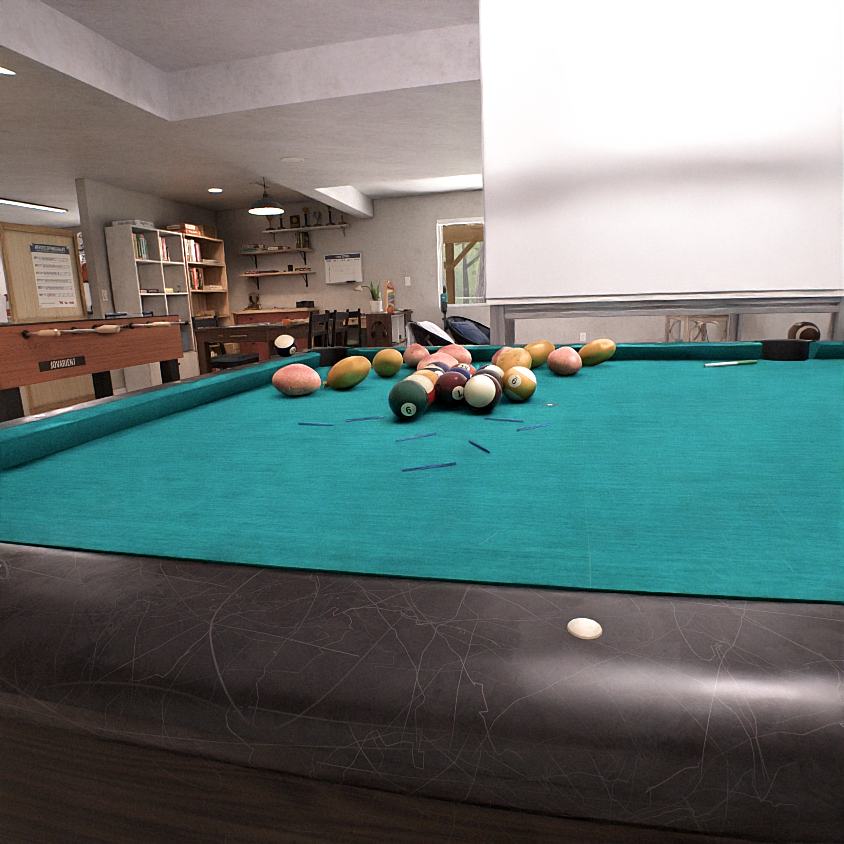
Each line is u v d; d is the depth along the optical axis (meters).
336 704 0.180
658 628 0.200
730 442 0.589
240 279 7.805
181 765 0.207
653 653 0.186
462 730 0.169
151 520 0.430
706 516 0.396
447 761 0.165
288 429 0.737
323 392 1.042
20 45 2.193
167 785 0.212
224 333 4.932
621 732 0.161
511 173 1.669
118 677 0.197
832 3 1.395
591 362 1.255
